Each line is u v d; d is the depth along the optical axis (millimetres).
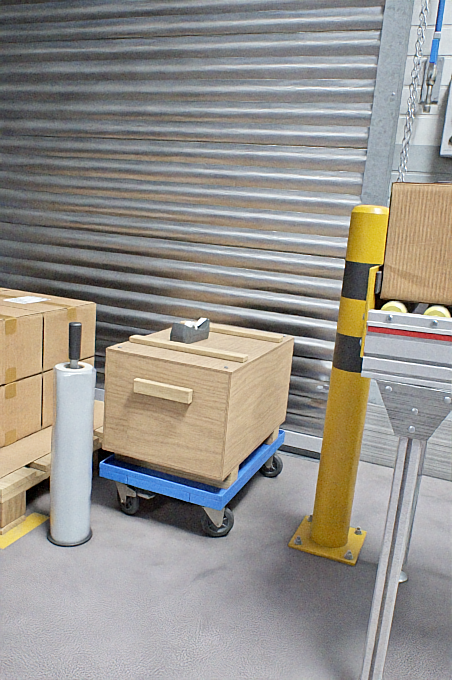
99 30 2434
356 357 1610
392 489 1074
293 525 1865
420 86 2097
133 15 2370
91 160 2556
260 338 2014
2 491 1642
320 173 2188
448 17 2024
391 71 2020
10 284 2846
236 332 2044
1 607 1377
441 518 1990
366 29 2047
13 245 2799
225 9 2220
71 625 1339
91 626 1342
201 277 2448
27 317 1909
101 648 1277
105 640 1302
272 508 1963
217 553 1676
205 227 2404
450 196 1009
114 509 1869
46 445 1949
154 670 1229
